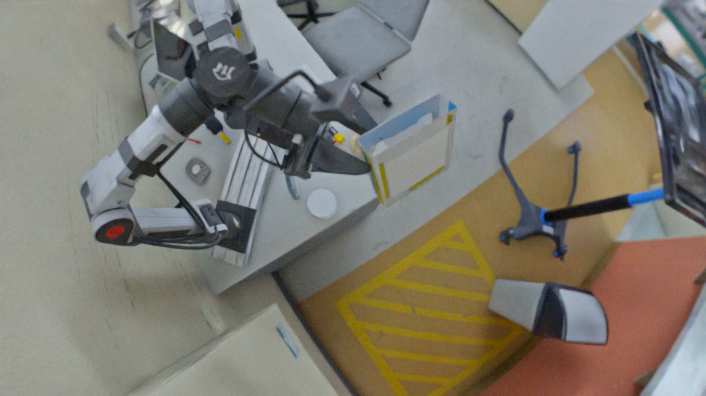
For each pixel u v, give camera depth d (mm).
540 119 1577
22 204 219
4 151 205
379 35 1142
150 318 393
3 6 213
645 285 859
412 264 1388
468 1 1810
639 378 513
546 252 1394
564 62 1391
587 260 1376
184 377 231
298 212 719
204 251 695
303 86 793
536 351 1143
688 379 343
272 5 884
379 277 1375
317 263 1390
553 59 1464
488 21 1763
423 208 1449
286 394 406
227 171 742
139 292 404
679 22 1090
